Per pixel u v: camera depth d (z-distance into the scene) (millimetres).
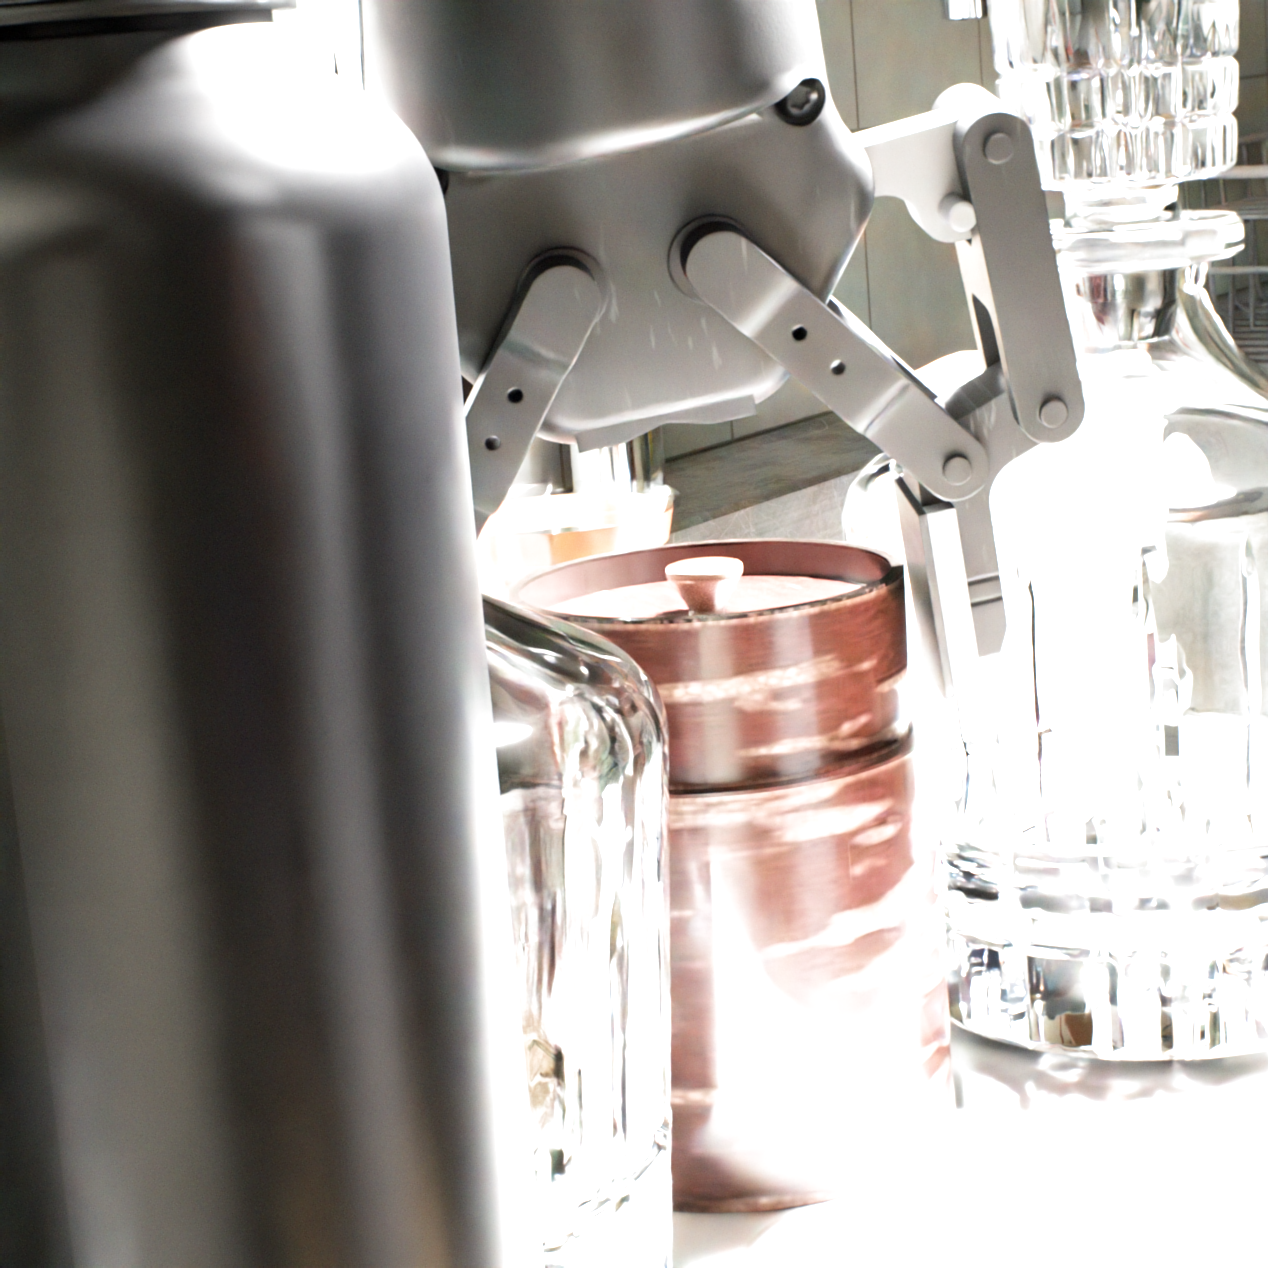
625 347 452
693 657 464
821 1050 478
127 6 263
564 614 475
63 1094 269
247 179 259
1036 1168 490
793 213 447
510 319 443
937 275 1586
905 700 490
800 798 468
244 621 263
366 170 269
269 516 263
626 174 442
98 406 255
